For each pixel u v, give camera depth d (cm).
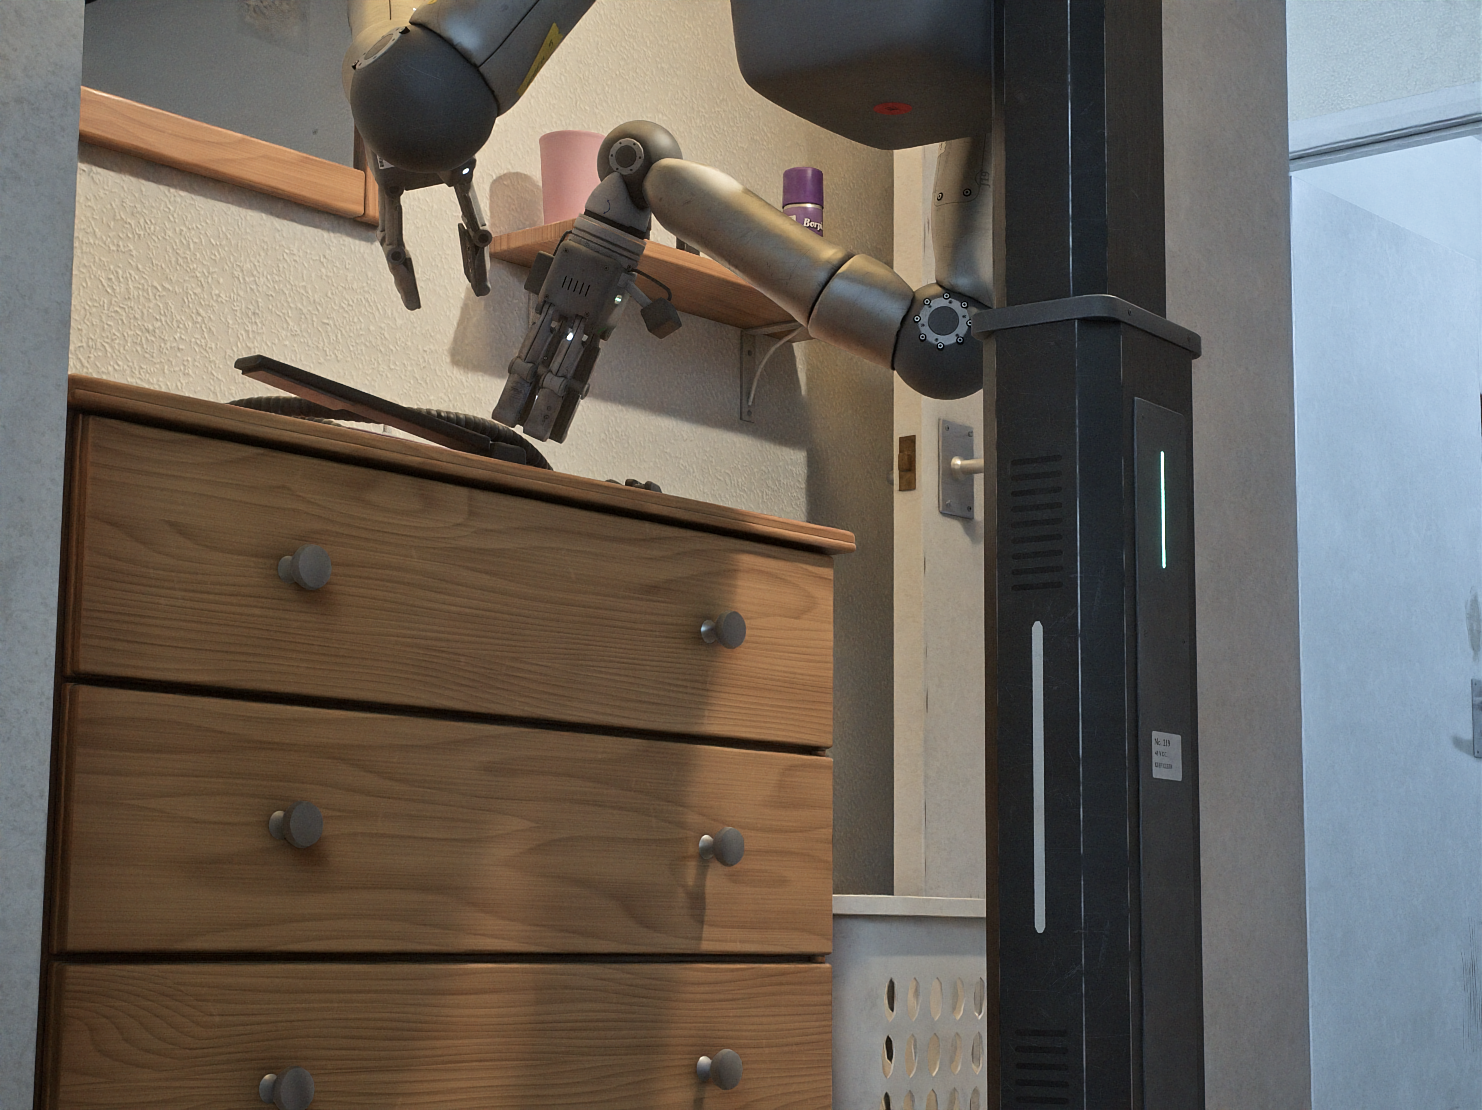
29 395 153.1
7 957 148.7
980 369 214.2
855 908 242.0
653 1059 210.8
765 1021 221.8
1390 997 523.5
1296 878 346.2
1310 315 523.3
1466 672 563.7
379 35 179.6
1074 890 177.4
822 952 228.6
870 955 244.0
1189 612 189.0
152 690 178.8
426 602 196.1
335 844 187.3
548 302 223.8
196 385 238.5
